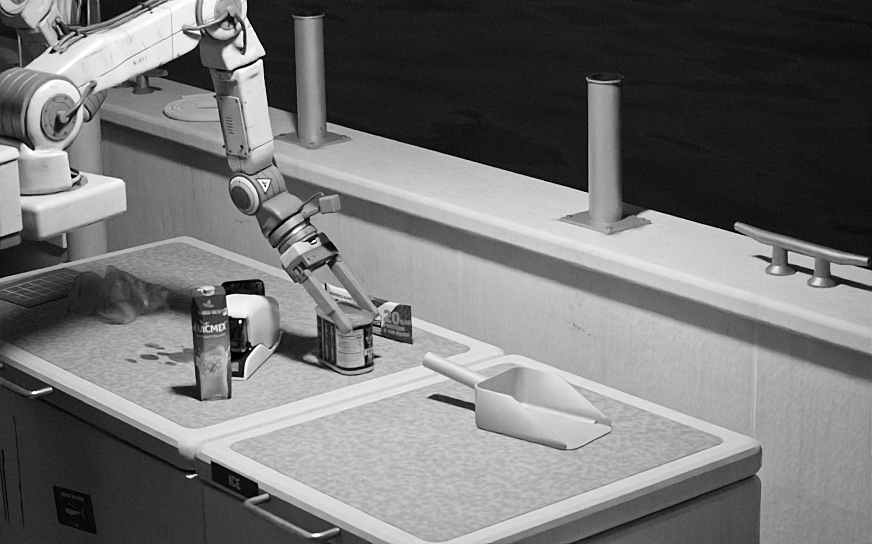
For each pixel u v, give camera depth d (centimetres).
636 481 293.8
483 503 287.9
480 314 367.6
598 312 345.2
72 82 303.1
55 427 340.3
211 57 326.8
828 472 314.1
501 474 297.0
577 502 287.7
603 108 344.3
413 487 293.5
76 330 358.2
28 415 346.5
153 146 435.3
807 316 307.6
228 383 326.2
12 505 357.3
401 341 349.6
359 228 388.5
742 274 324.4
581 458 301.7
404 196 372.2
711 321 326.5
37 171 299.9
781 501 322.5
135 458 323.0
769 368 319.2
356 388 330.2
